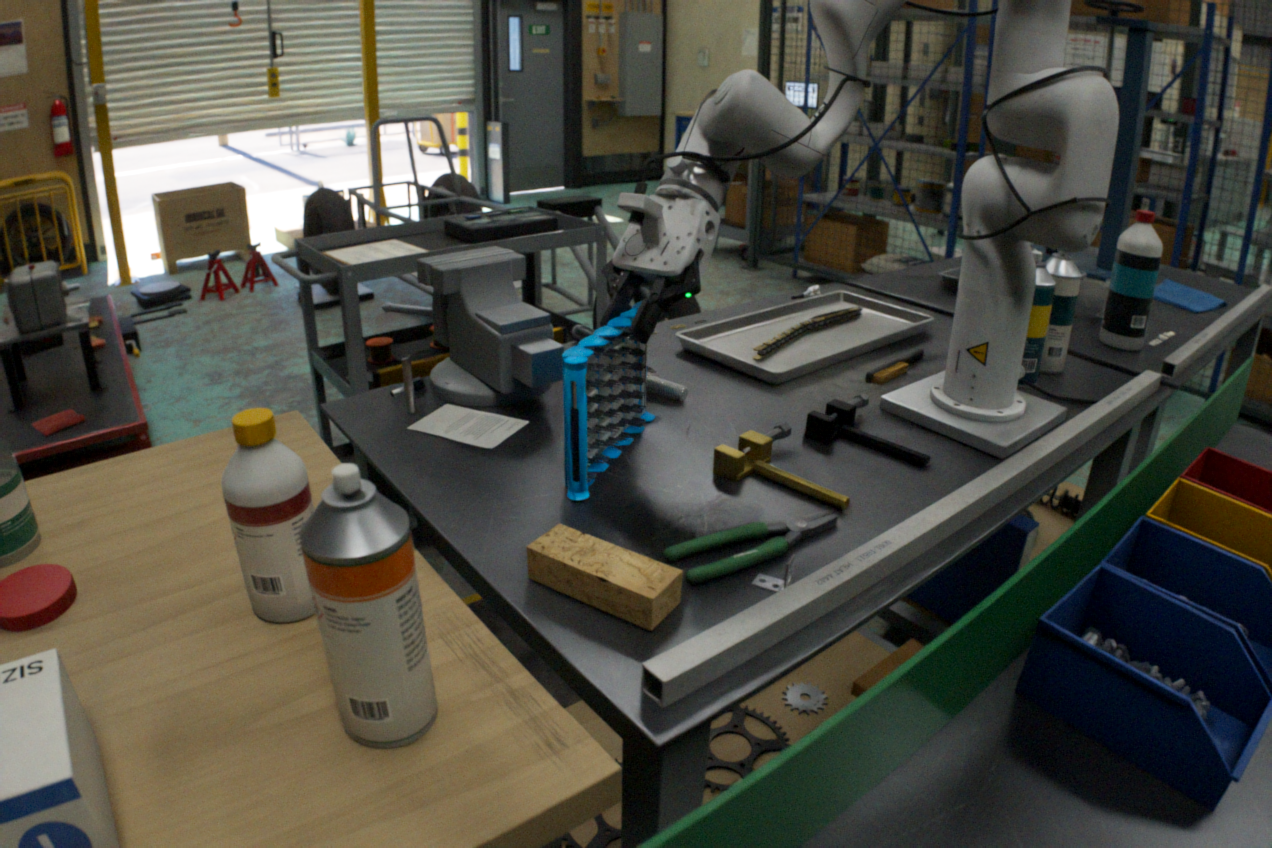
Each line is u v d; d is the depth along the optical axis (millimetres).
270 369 3625
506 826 443
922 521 716
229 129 6241
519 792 468
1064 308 1097
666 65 8849
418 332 2425
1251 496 717
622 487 827
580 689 780
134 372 3593
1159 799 431
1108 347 1268
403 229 2284
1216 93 7777
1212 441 877
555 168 8550
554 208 3096
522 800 462
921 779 471
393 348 2340
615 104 8517
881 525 758
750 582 676
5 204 5324
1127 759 465
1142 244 1180
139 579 650
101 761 454
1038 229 816
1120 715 467
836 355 1147
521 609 640
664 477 847
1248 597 556
